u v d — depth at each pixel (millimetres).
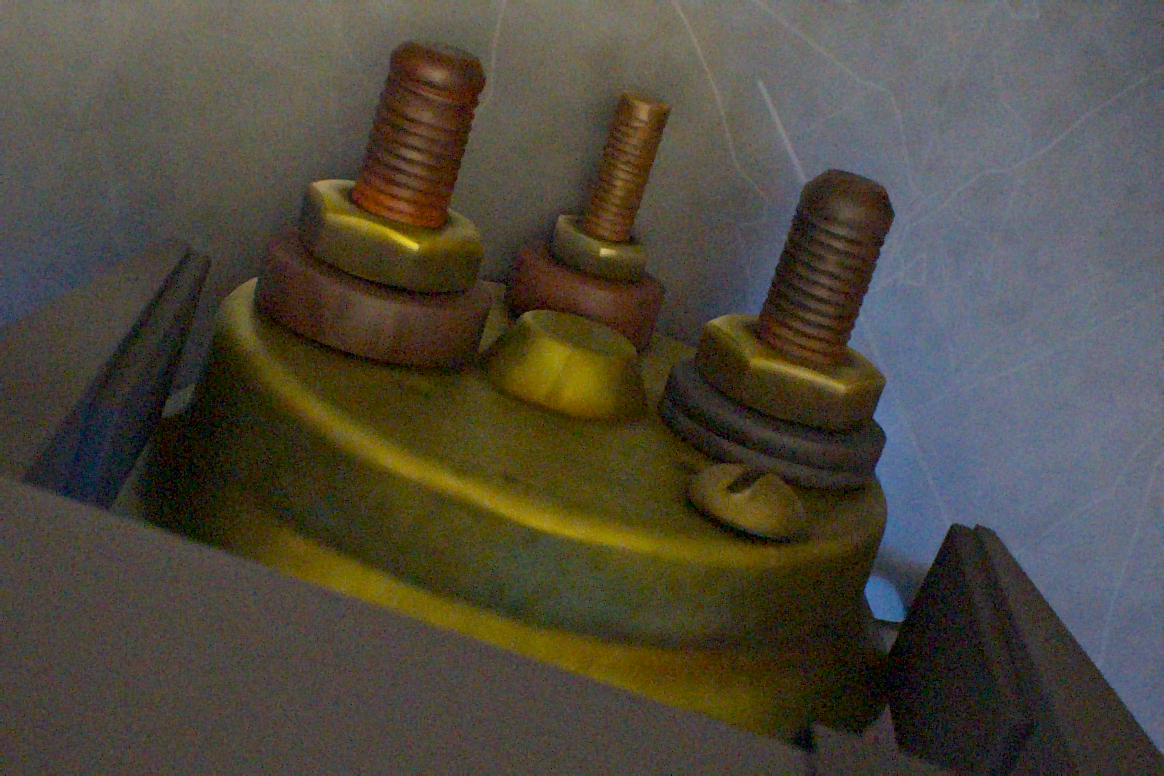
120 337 149
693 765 80
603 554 154
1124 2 211
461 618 154
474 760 75
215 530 161
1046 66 212
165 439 173
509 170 209
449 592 155
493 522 153
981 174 215
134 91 201
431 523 154
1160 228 220
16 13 197
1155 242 220
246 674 75
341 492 156
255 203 206
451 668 80
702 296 216
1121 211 219
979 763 153
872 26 209
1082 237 219
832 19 208
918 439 224
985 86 212
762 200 213
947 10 209
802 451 171
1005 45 211
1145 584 234
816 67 209
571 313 192
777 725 162
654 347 200
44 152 202
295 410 159
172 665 74
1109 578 233
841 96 210
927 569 230
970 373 223
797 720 164
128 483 171
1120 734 149
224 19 200
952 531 179
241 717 73
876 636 182
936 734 165
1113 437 227
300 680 76
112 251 206
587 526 153
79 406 138
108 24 199
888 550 228
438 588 155
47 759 67
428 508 154
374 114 205
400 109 170
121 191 204
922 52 210
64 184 203
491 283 204
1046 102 214
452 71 169
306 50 202
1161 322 223
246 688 74
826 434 174
